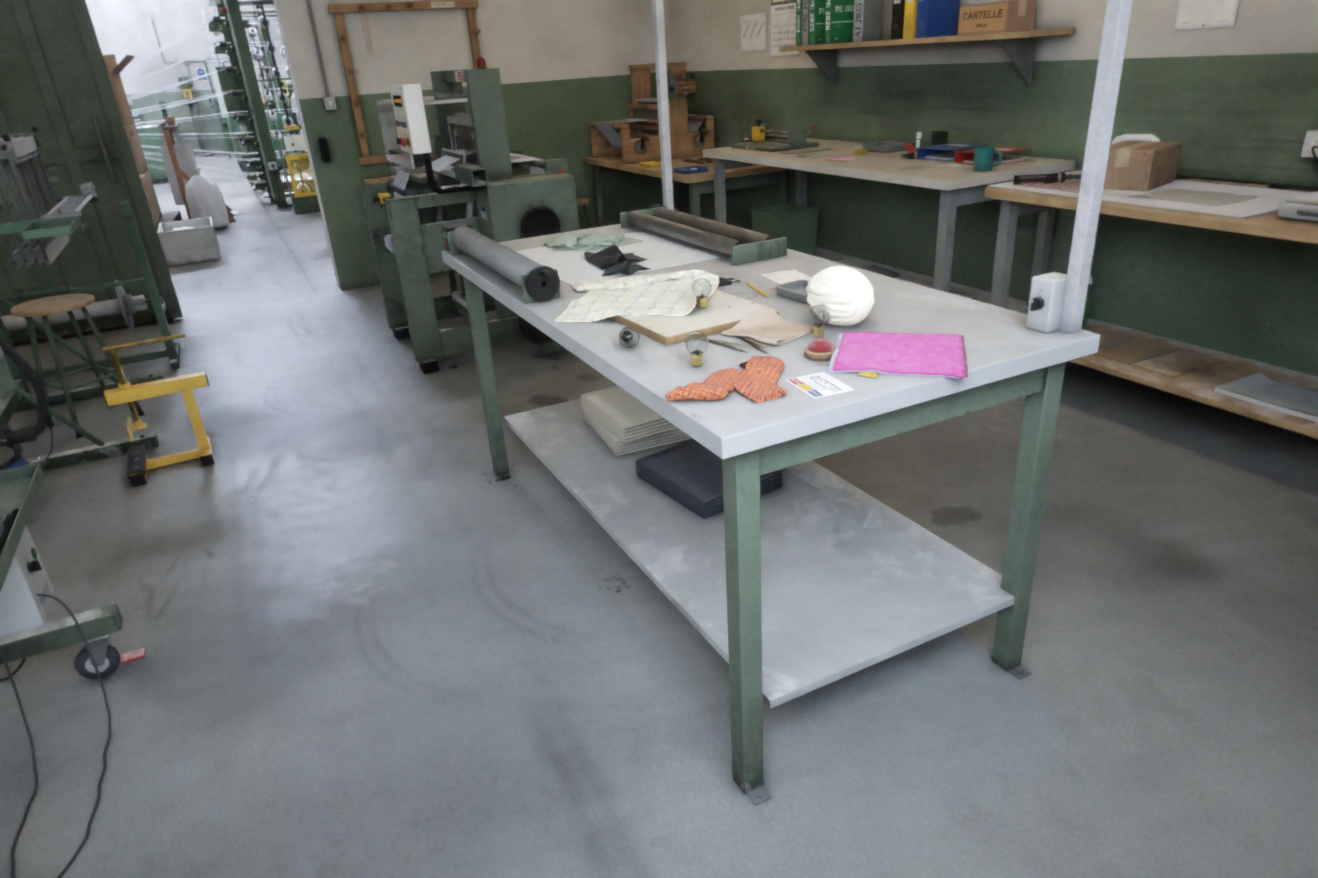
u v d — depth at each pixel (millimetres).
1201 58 3154
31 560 2021
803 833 1698
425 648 2313
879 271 4599
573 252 2780
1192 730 1883
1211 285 3317
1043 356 1674
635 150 5996
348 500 3144
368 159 5933
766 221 4987
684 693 2088
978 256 4320
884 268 4654
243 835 1779
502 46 6126
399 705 2112
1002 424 3402
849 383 1568
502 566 2666
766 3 5367
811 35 4704
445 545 2805
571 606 2449
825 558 2198
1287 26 2888
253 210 10288
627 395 3011
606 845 1700
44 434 3940
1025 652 2150
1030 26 3696
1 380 1948
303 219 9406
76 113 5091
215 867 1711
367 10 5617
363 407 4009
